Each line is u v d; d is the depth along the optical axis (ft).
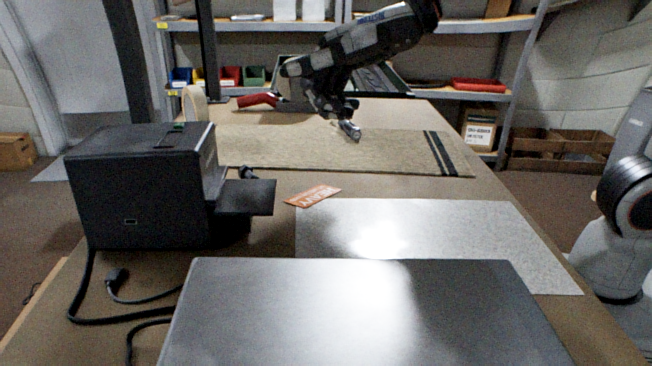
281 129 3.358
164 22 8.762
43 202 9.506
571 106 11.169
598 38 10.375
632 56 10.654
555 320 1.666
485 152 10.792
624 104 11.214
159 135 1.850
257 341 1.238
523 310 1.362
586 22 10.187
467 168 2.794
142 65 2.036
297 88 3.669
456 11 9.872
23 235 8.375
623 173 2.483
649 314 2.675
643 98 9.374
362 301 1.384
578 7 10.033
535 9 9.796
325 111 2.359
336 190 2.524
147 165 1.724
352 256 1.992
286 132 3.300
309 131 3.322
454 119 11.421
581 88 10.923
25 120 11.240
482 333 1.274
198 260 1.550
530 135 11.421
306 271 1.507
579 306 1.736
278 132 3.300
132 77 2.045
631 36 10.447
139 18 10.419
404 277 1.486
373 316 1.328
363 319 1.317
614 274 2.658
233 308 1.349
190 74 9.748
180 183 1.776
